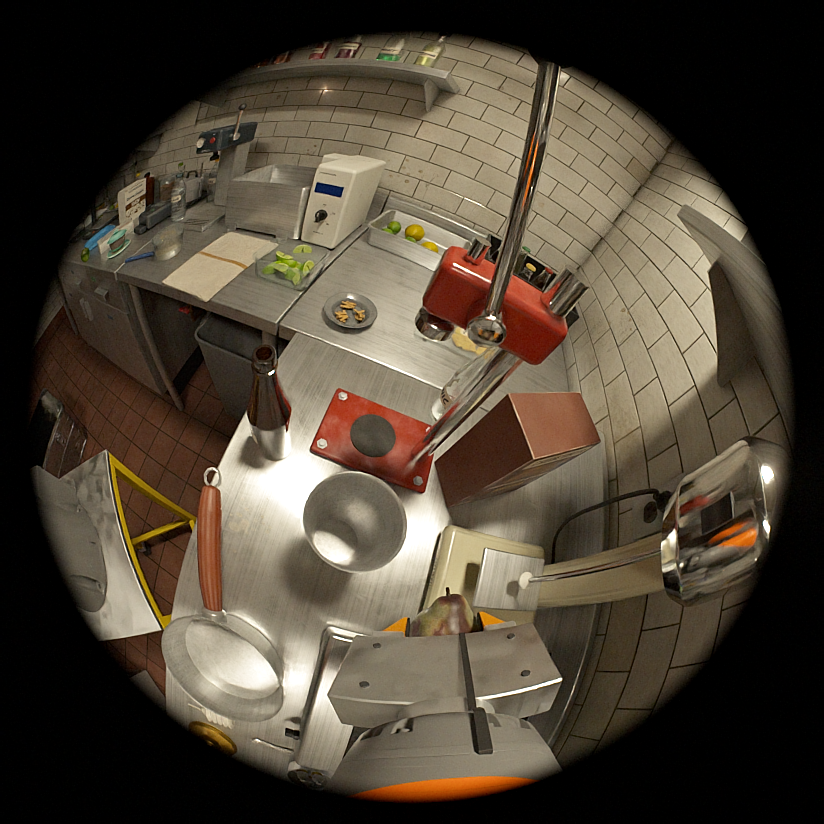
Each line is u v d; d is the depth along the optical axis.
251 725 0.161
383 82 0.391
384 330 0.604
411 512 0.443
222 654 0.226
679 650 0.133
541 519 0.513
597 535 0.434
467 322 0.212
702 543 0.096
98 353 1.003
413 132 0.577
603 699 0.187
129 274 0.432
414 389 0.556
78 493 0.239
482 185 0.706
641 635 0.226
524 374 0.694
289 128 0.551
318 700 0.205
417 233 0.796
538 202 0.696
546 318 0.211
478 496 0.434
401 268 0.742
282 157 0.667
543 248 0.834
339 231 0.640
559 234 0.766
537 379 0.705
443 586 0.362
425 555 0.416
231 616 0.263
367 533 0.352
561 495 0.557
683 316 0.360
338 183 0.510
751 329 0.133
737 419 0.206
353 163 0.517
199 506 0.254
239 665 0.227
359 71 0.293
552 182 0.613
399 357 0.581
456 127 0.535
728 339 0.189
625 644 0.243
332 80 0.368
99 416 0.894
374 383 0.532
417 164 0.686
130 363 0.863
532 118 0.075
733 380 0.222
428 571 0.404
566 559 0.481
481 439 0.376
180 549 0.883
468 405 0.338
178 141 0.425
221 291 0.514
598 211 0.630
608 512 0.449
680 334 0.370
